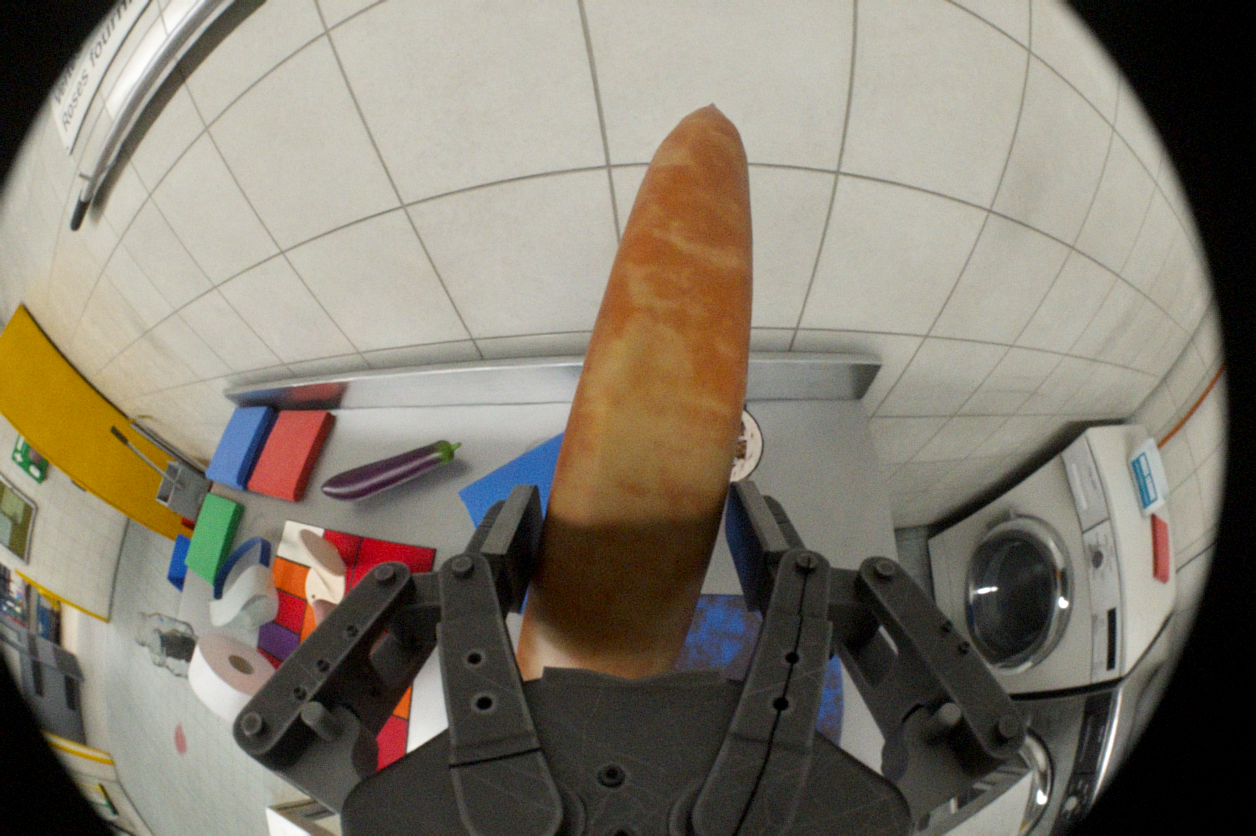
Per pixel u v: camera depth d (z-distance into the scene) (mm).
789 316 396
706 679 53
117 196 181
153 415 872
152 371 592
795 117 212
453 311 436
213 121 176
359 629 61
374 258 365
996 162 164
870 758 222
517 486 118
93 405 729
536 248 356
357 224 325
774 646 50
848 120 200
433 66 196
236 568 448
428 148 261
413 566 425
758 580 84
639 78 208
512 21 169
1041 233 192
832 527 377
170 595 1324
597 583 98
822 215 283
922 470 700
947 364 409
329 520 478
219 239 310
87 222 177
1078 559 334
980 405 471
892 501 873
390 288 404
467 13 159
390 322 455
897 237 278
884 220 268
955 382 436
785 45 162
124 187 177
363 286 401
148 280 337
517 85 217
